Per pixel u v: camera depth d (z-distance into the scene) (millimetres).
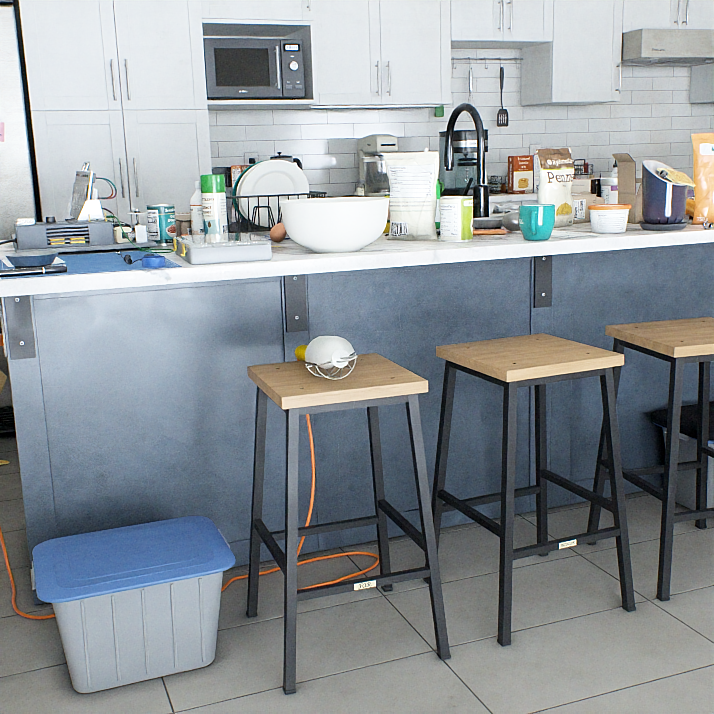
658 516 2933
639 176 5839
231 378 2558
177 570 2050
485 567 2609
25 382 2355
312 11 4443
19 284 1851
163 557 2115
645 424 3108
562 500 3030
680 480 2993
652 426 3120
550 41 5098
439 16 4834
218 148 4864
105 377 2434
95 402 2437
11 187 3779
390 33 4747
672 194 2435
